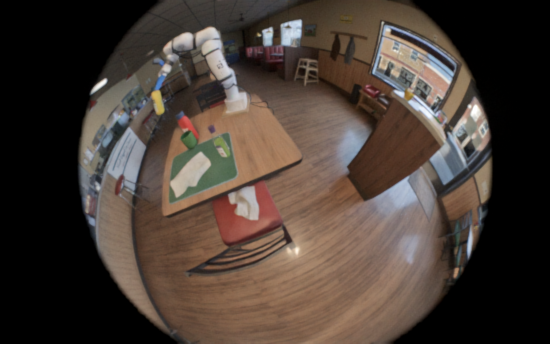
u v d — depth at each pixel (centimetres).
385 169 74.9
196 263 70.8
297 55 230.4
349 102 231.2
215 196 40.6
